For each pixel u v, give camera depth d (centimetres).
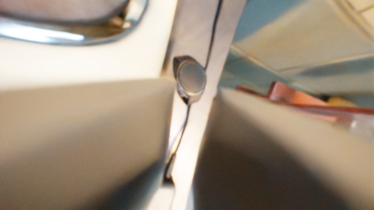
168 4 11.1
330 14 34.9
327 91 79.6
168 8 11.2
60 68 8.8
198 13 18.4
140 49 10.4
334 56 48.9
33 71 8.5
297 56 50.9
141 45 10.4
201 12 18.6
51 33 8.0
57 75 8.8
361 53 46.6
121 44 9.8
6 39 8.1
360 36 40.4
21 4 7.2
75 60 9.0
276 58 53.9
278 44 45.8
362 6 33.2
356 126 36.3
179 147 19.9
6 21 7.5
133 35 10.1
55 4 7.5
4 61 8.1
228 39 21.6
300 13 35.0
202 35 19.2
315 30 39.2
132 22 9.5
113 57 9.7
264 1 33.1
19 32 7.7
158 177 6.3
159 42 11.0
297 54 49.7
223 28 20.8
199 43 19.1
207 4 18.9
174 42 17.3
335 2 32.8
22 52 8.3
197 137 21.5
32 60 8.4
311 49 46.5
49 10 7.4
